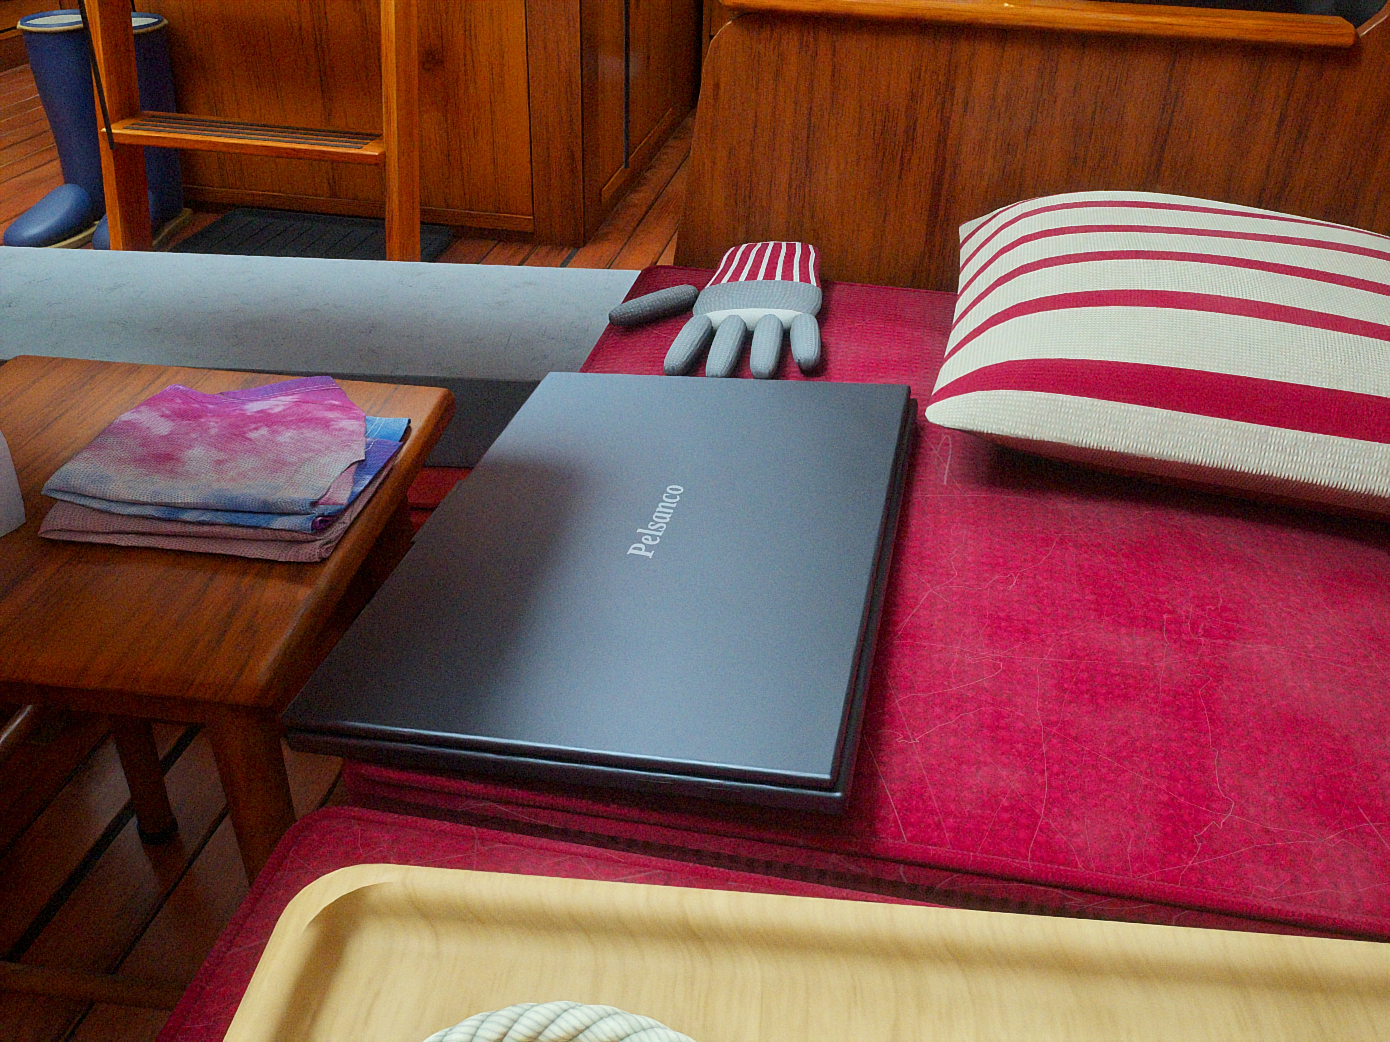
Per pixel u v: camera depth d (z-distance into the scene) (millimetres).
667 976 303
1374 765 476
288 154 1876
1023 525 602
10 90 3087
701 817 456
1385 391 576
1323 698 504
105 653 552
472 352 1239
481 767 459
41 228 2098
